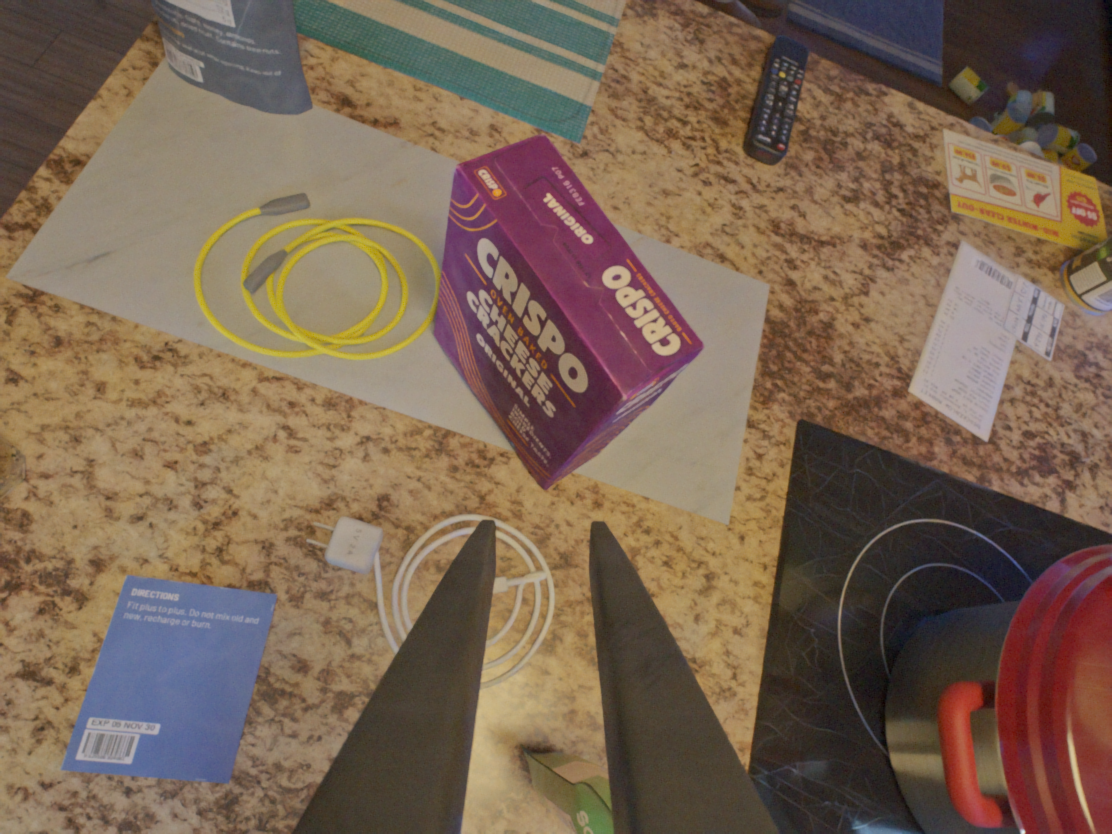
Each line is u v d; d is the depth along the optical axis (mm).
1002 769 393
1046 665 401
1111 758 374
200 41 536
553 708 488
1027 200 807
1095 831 363
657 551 547
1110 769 372
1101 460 698
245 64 547
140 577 440
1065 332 748
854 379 655
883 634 566
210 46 538
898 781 520
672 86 728
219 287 531
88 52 1592
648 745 113
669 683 128
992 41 2503
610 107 696
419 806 101
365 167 599
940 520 618
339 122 608
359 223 572
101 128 553
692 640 530
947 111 2301
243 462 493
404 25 663
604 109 693
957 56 2420
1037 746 386
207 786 423
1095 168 2396
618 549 177
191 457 485
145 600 436
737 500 580
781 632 545
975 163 806
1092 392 727
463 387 552
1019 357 718
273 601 454
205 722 422
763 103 722
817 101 776
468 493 526
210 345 514
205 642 437
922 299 712
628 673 130
